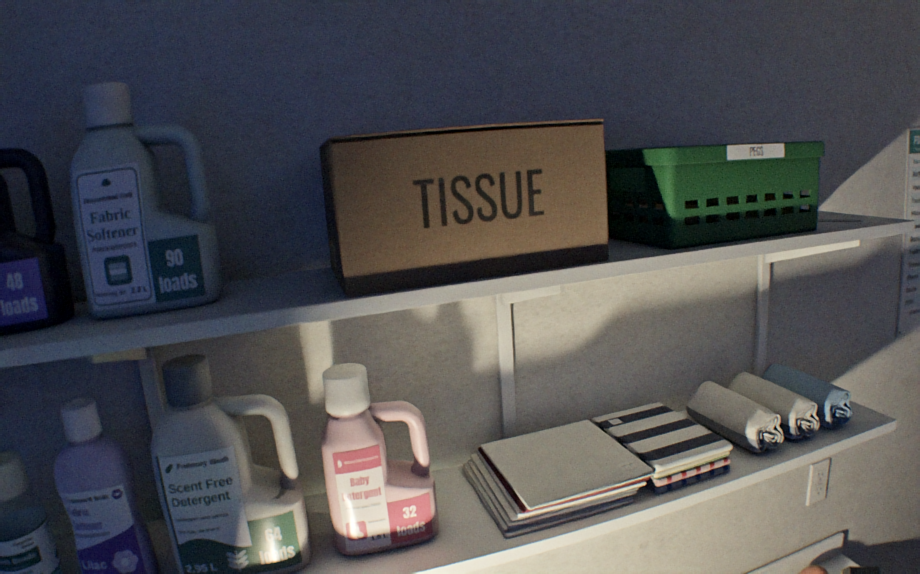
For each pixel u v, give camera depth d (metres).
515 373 1.073
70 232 0.834
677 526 1.250
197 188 0.724
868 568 0.921
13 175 0.795
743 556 1.332
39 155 0.802
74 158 0.662
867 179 1.242
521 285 0.741
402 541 0.824
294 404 0.975
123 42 0.808
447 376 1.039
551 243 0.757
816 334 1.271
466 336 1.035
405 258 0.709
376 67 0.917
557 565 1.177
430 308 1.009
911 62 1.229
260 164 0.896
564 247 0.762
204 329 0.648
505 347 1.043
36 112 0.790
